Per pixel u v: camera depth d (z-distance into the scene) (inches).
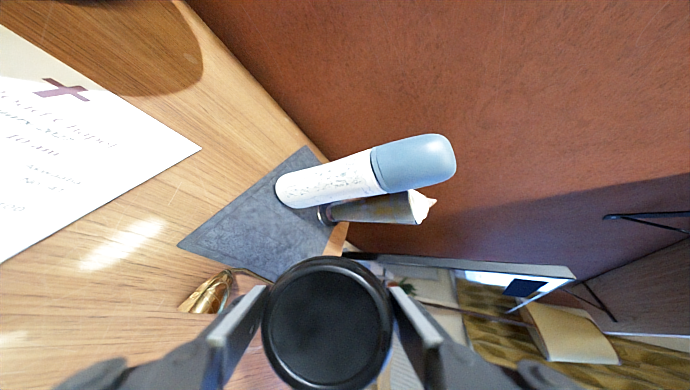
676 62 6.49
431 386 2.04
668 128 8.30
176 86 6.24
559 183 12.42
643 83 7.15
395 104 9.94
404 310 2.71
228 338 2.13
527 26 6.47
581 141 9.62
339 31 7.68
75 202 3.84
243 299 2.93
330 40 8.01
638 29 6.02
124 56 5.25
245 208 7.06
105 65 4.86
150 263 4.59
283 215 8.63
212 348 2.07
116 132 4.64
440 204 17.79
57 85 4.04
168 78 6.09
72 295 3.57
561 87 7.79
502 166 12.15
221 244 5.98
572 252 20.92
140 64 5.53
